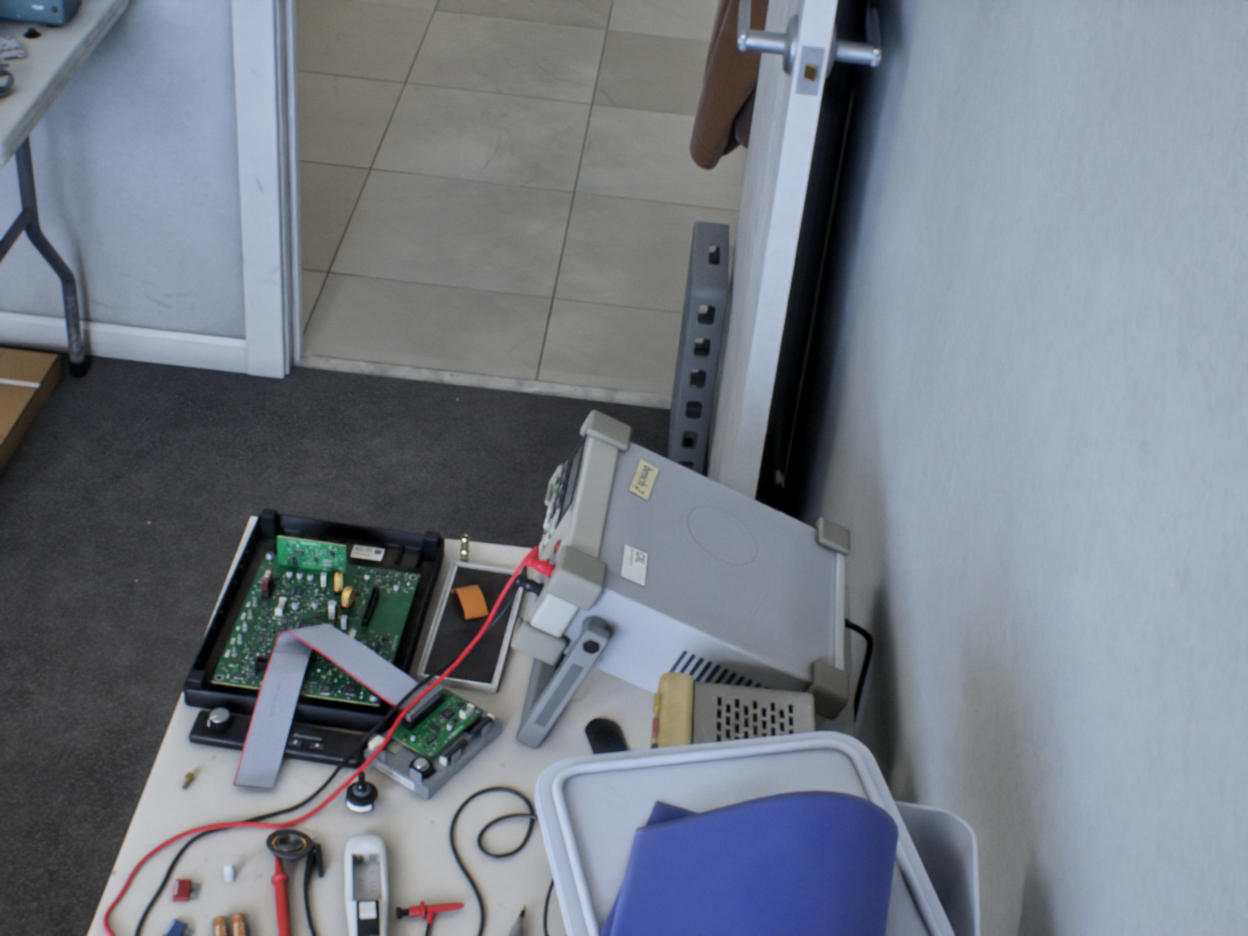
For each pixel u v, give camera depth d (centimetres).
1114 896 87.0
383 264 362.8
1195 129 88.0
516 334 346.4
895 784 154.8
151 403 317.6
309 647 160.1
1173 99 92.5
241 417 316.6
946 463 147.6
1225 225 81.6
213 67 293.9
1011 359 126.1
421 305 351.7
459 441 316.7
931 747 139.9
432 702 156.1
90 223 313.0
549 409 327.0
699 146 344.7
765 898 85.7
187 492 298.4
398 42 449.6
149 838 144.8
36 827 238.8
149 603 275.9
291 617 164.3
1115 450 96.0
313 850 144.3
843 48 203.9
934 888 100.2
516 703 160.9
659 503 160.6
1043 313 117.5
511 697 161.5
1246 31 81.8
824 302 268.3
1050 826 100.7
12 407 305.5
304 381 327.2
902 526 167.4
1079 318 107.5
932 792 137.3
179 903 139.9
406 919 140.6
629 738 158.7
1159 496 87.1
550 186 395.9
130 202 309.9
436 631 166.7
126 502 294.9
